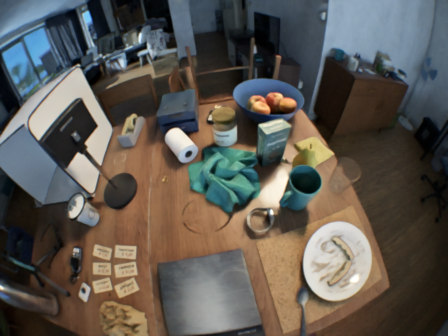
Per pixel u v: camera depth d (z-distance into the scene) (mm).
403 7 542
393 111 1253
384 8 662
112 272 352
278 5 1443
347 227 361
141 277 349
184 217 445
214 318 267
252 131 615
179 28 2641
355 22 875
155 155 585
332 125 1385
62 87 358
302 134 591
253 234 405
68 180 549
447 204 835
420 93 1213
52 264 338
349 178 1284
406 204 1026
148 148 609
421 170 1192
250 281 314
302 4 1068
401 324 407
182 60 3149
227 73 2535
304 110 1745
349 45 1070
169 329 249
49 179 546
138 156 590
